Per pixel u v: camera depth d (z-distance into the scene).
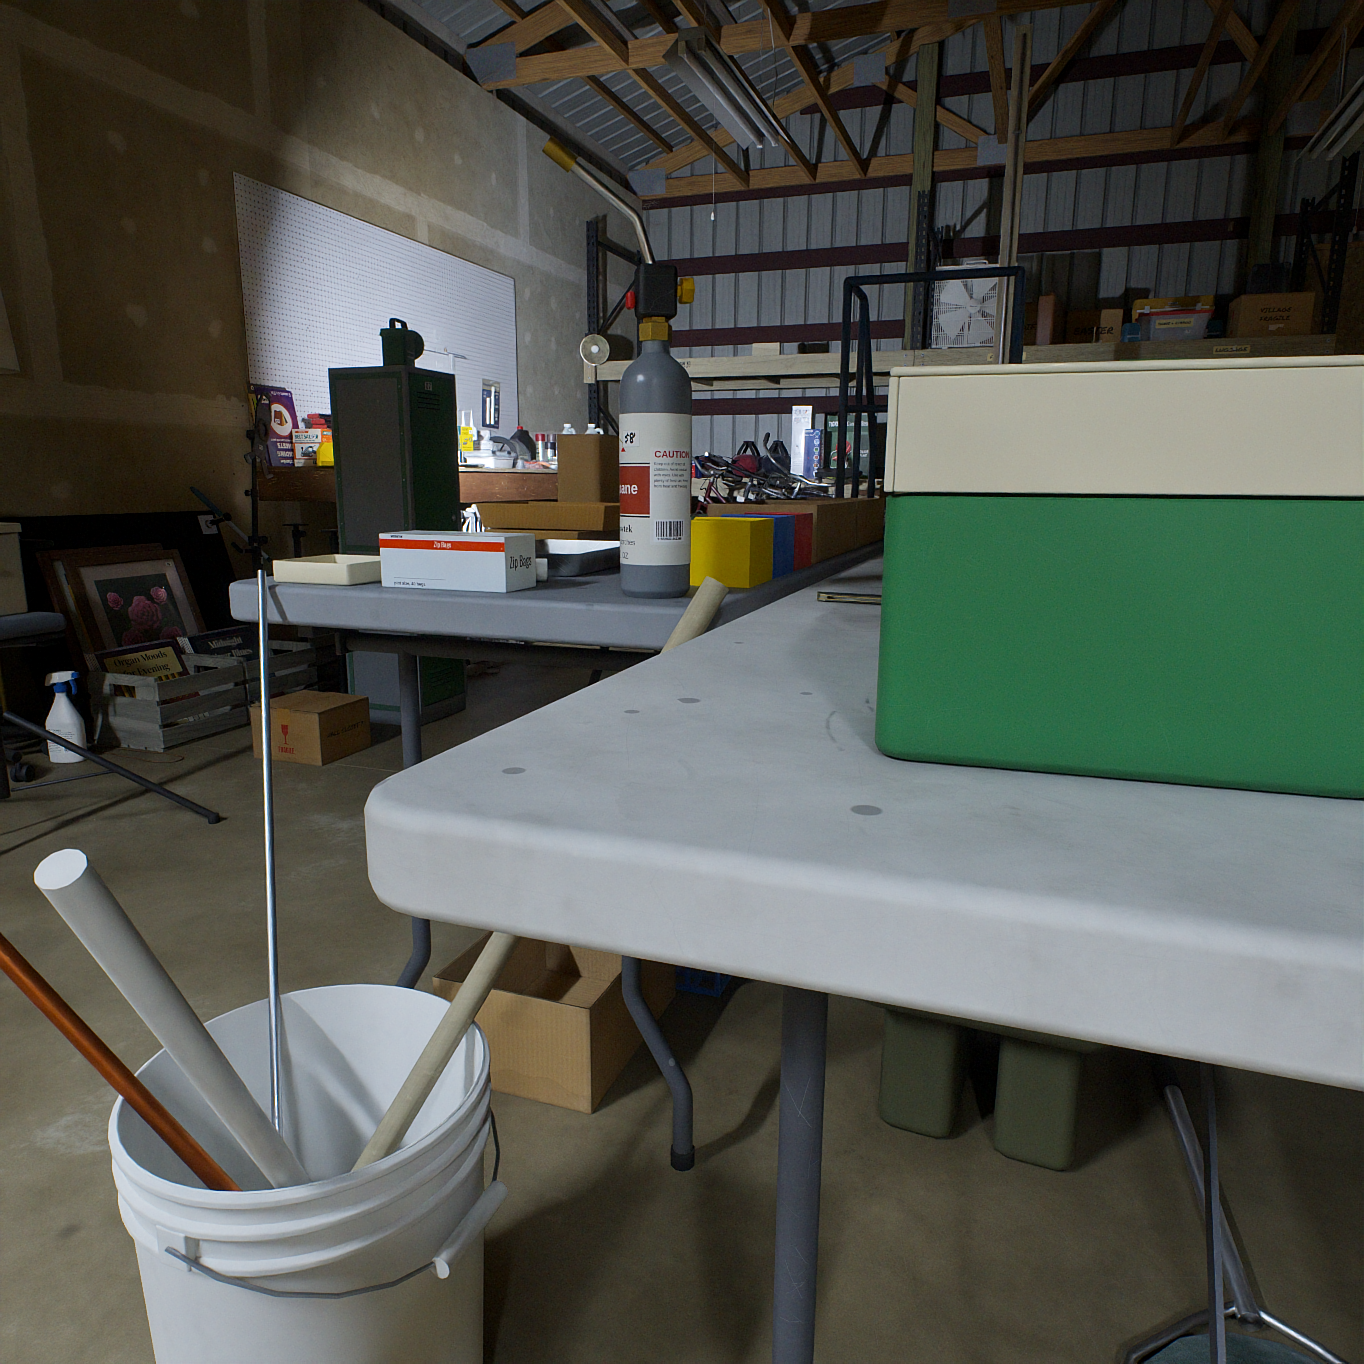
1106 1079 1.432
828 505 1.485
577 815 0.357
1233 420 0.364
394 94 5.192
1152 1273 1.082
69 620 3.478
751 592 1.077
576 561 1.211
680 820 0.353
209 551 4.151
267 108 4.377
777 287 8.138
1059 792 0.387
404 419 3.210
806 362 6.898
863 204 7.788
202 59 4.031
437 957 1.783
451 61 5.879
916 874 0.306
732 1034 1.542
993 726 0.411
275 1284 0.701
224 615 4.148
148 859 2.230
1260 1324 1.002
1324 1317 1.026
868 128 7.671
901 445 0.400
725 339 8.331
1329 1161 1.262
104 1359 0.968
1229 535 0.371
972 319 6.578
